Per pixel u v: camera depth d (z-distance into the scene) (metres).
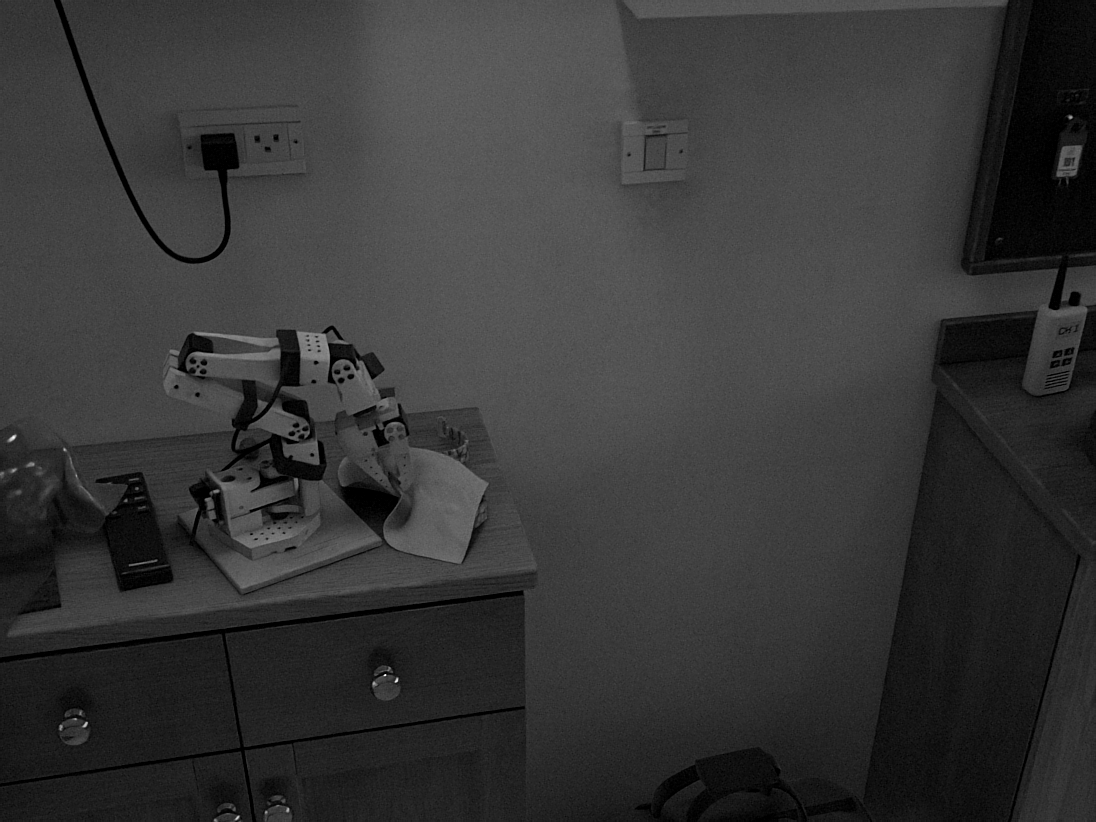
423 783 1.686
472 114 1.593
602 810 2.285
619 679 2.133
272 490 1.518
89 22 1.440
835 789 2.199
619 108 1.633
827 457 1.997
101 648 1.464
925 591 2.087
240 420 1.447
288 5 1.479
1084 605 1.701
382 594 1.512
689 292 1.792
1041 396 1.882
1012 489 1.806
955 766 2.065
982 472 1.875
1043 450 1.778
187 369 1.409
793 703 2.258
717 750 2.274
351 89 1.544
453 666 1.593
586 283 1.748
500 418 1.825
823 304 1.853
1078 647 1.741
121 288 1.603
